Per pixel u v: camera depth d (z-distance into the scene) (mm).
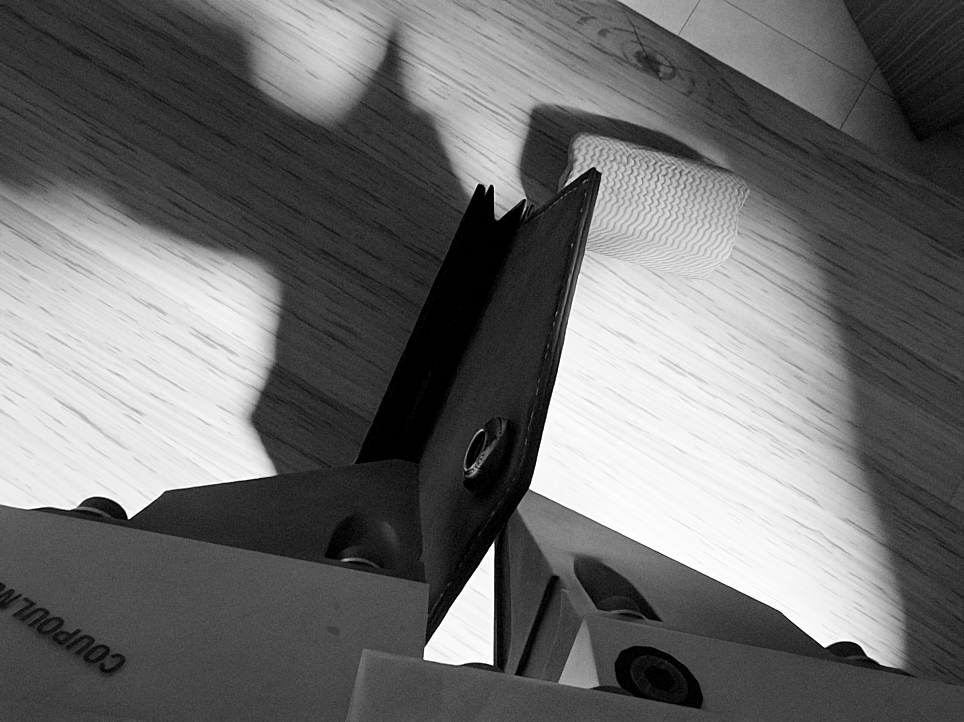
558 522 117
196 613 63
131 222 262
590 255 265
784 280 265
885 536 257
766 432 260
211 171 265
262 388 257
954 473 260
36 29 269
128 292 260
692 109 271
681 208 229
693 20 1233
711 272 242
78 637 59
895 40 1172
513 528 119
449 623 250
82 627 60
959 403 262
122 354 257
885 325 265
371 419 257
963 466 260
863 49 1234
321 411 257
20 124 265
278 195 264
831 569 255
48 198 262
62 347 257
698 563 254
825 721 70
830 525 257
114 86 267
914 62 1155
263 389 257
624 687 67
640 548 113
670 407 260
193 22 270
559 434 258
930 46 1115
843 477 259
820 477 258
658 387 260
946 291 266
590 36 273
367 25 272
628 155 231
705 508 256
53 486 252
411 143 268
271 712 57
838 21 1238
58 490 252
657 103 271
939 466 260
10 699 53
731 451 259
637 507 256
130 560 67
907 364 263
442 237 264
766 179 269
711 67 273
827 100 1223
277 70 269
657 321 263
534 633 95
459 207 265
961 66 1079
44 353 257
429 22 272
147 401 256
